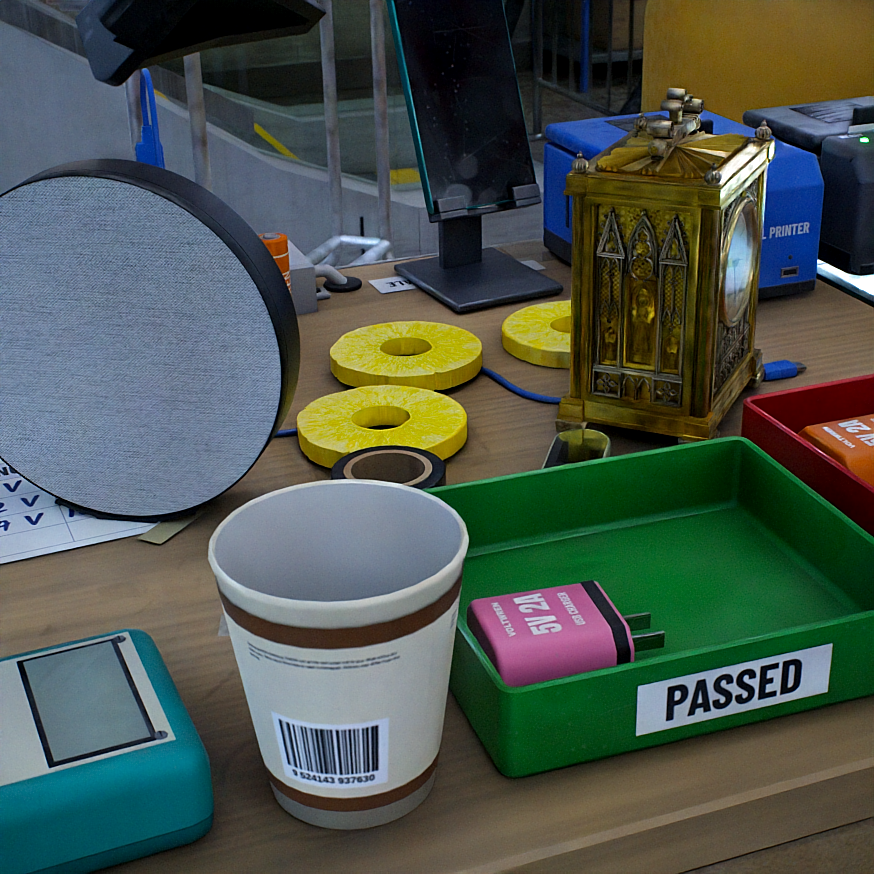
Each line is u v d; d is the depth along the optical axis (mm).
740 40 1740
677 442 678
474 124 853
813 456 588
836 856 479
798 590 548
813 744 469
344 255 3577
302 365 779
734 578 557
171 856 430
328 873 421
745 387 735
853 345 782
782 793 452
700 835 447
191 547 600
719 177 605
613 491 592
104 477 615
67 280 578
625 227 636
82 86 3203
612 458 586
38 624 549
